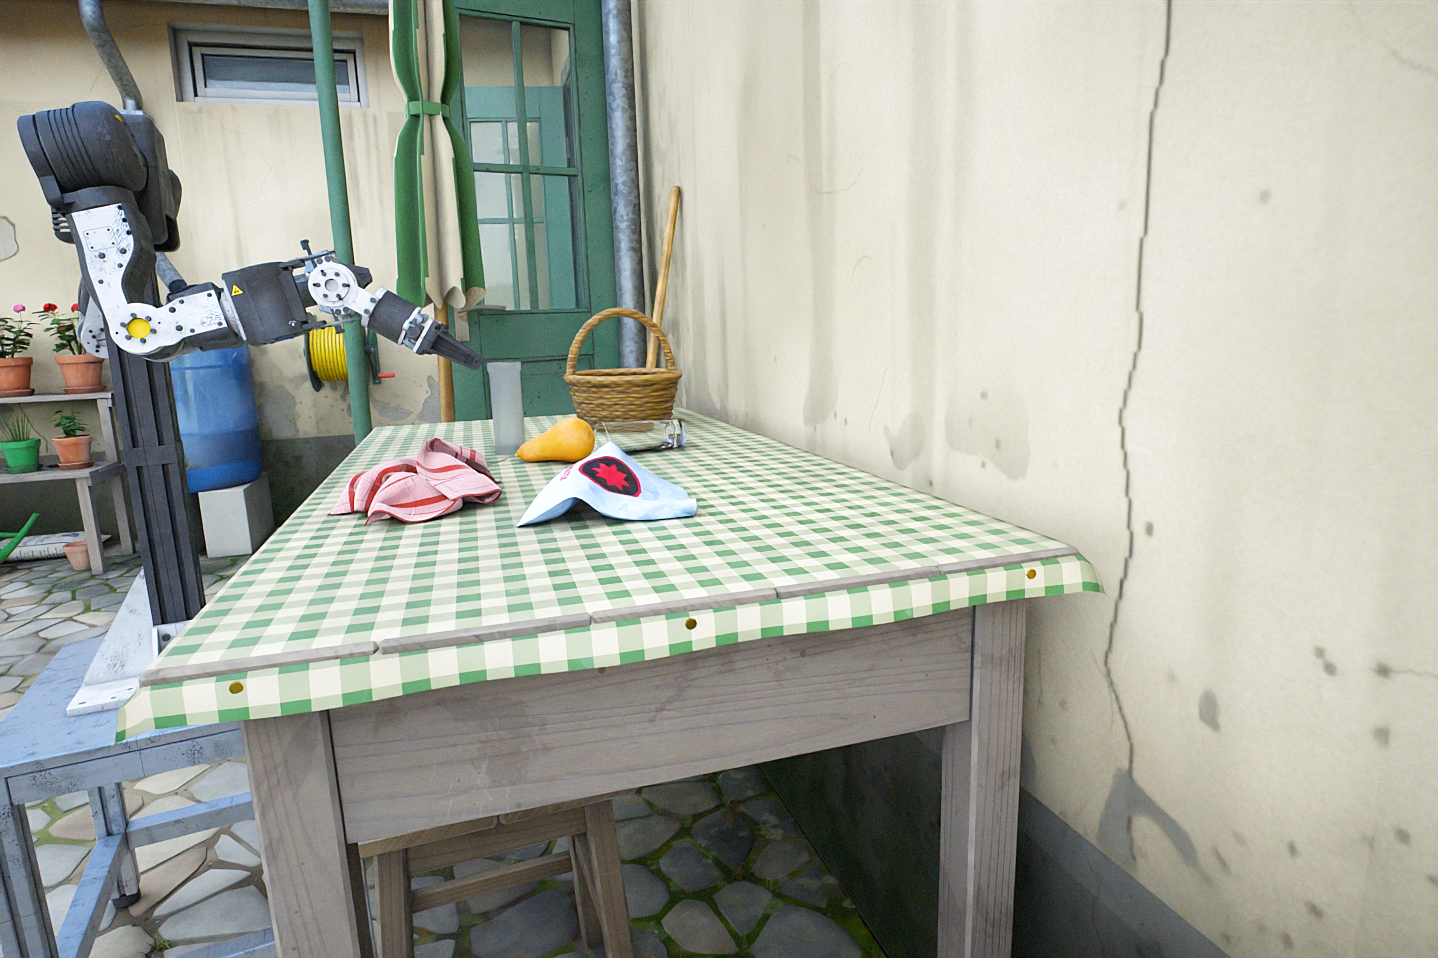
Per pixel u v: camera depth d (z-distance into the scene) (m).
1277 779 0.565
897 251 1.005
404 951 0.850
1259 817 0.581
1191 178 0.592
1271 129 0.530
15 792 0.917
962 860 0.763
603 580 0.634
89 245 0.889
